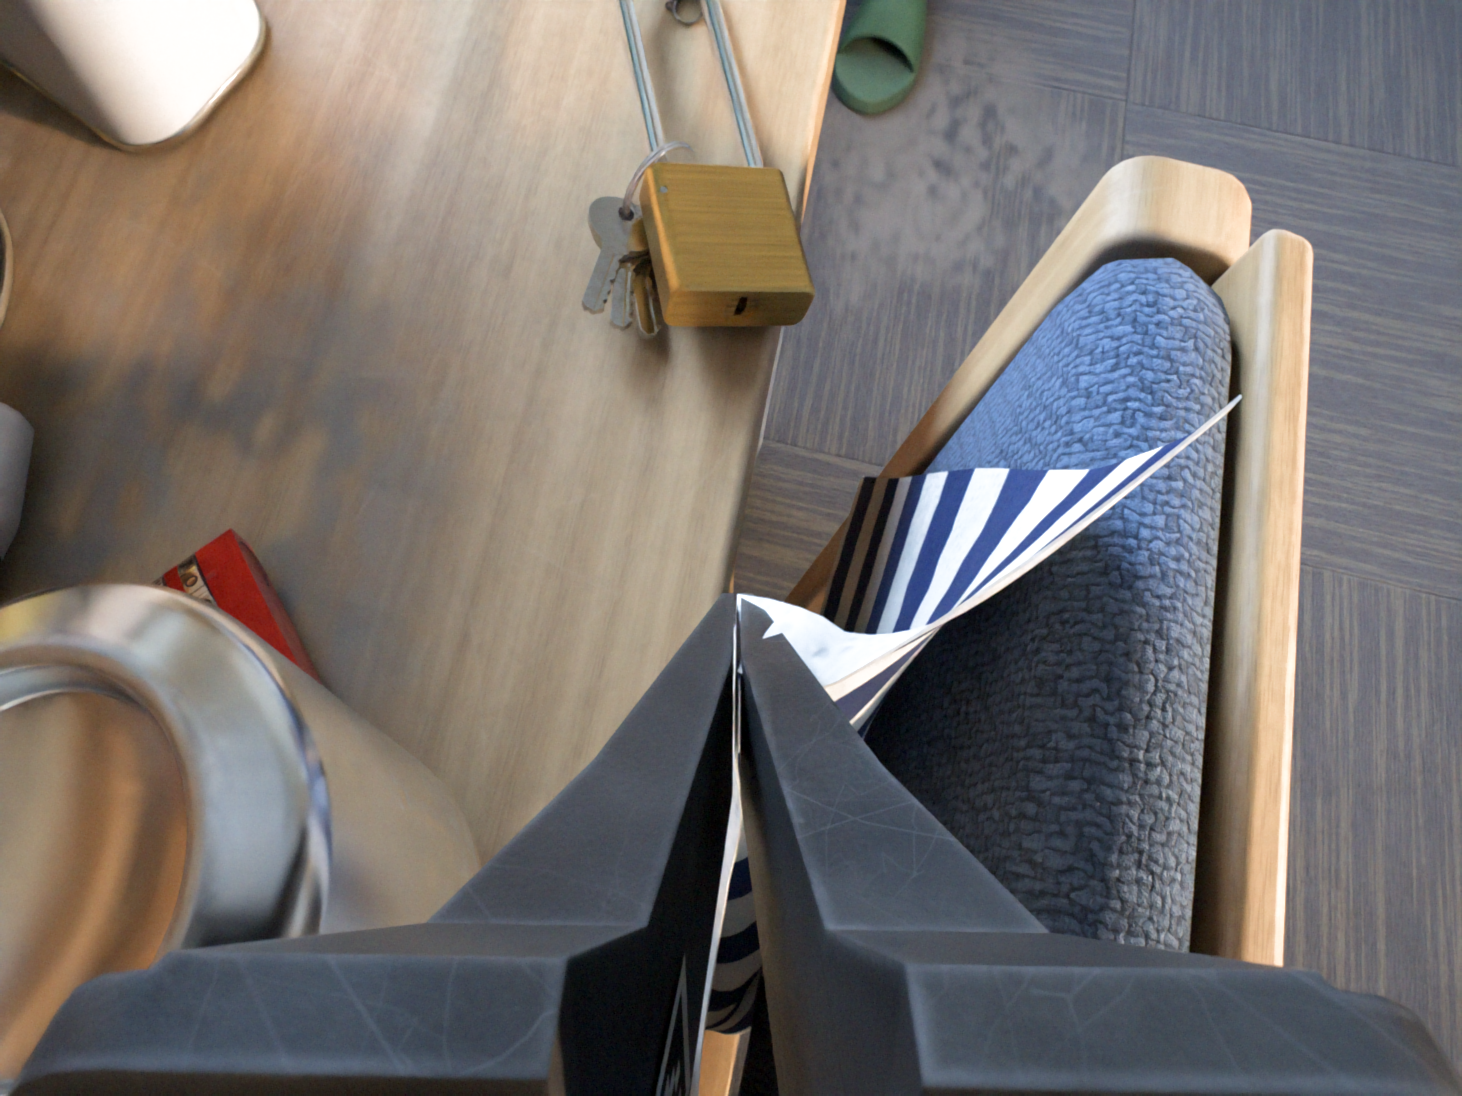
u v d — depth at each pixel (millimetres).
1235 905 168
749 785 110
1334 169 1213
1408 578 1047
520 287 269
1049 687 185
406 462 253
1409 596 1041
